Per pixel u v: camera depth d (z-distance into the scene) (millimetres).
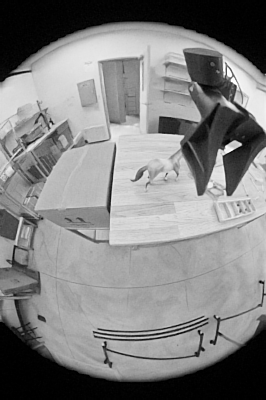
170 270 958
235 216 302
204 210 350
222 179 441
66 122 1679
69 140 2263
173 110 1821
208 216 337
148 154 530
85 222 486
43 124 1475
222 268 878
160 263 1007
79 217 427
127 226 328
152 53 574
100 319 630
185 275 910
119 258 1045
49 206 360
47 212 369
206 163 105
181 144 130
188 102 1574
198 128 86
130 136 662
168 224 328
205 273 888
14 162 939
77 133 2148
